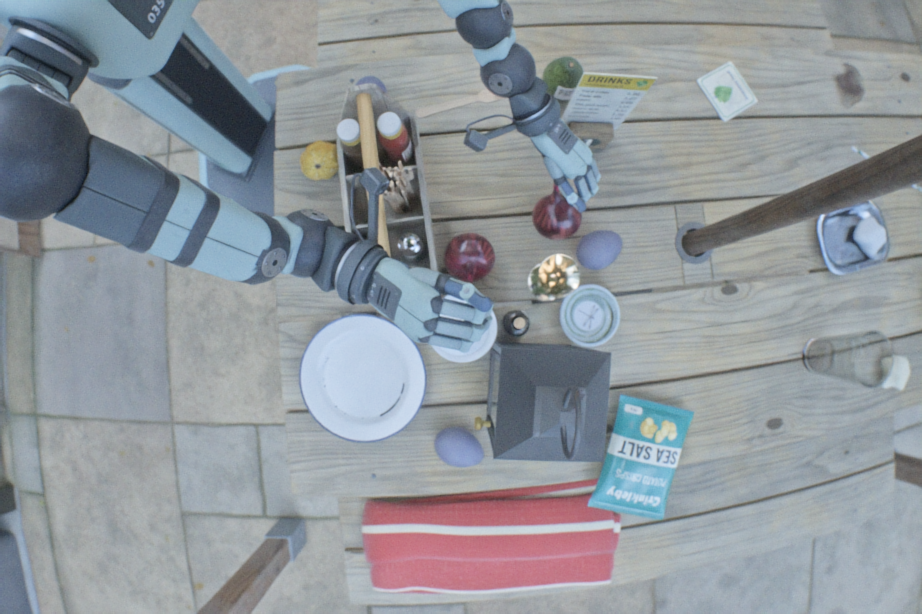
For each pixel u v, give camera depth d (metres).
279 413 1.531
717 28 1.223
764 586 1.370
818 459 1.035
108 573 1.447
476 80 0.897
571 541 0.986
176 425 1.535
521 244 0.847
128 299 1.607
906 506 1.376
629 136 0.871
